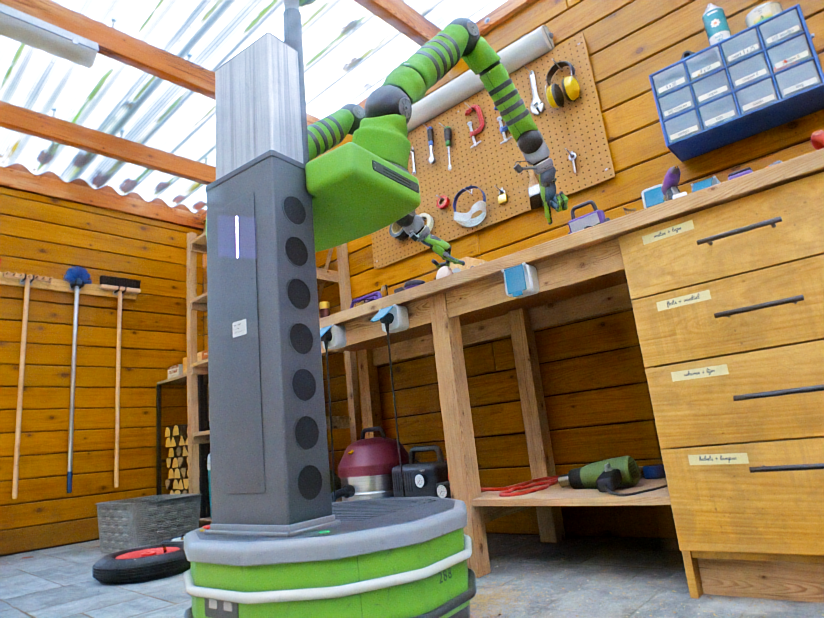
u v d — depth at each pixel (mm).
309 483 1062
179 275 3957
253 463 1075
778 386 1120
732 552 1162
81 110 2835
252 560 944
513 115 1647
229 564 963
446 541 1084
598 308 1964
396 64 2783
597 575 1466
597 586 1368
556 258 1525
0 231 3166
